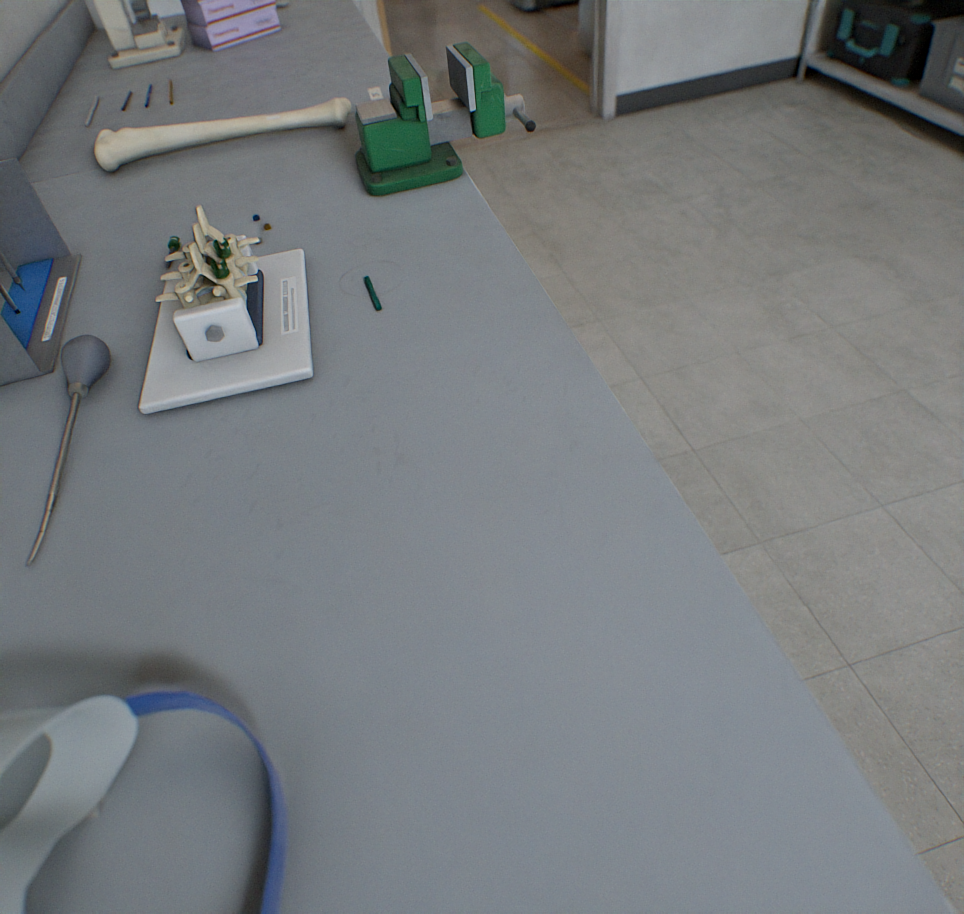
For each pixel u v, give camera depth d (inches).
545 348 22.81
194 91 47.97
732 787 12.78
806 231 93.13
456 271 26.90
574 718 14.03
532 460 19.27
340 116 38.48
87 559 18.50
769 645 14.67
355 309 25.78
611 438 19.54
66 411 23.30
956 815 42.91
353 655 15.59
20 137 42.86
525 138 126.28
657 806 12.70
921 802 43.65
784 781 12.75
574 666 14.82
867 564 56.21
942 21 102.36
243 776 13.92
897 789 44.33
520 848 12.45
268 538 18.32
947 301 79.16
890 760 45.60
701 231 96.14
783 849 11.98
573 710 14.15
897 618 52.62
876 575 55.41
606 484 18.35
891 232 90.67
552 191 109.90
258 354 23.46
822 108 121.22
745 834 12.21
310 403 22.14
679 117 125.30
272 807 13.43
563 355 22.44
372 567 17.28
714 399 71.96
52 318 27.52
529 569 16.71
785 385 72.27
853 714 47.97
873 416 67.75
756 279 86.46
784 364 74.61
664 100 129.12
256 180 35.51
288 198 33.49
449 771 13.55
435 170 32.55
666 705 14.00
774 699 13.85
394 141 31.97
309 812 13.29
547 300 24.78
